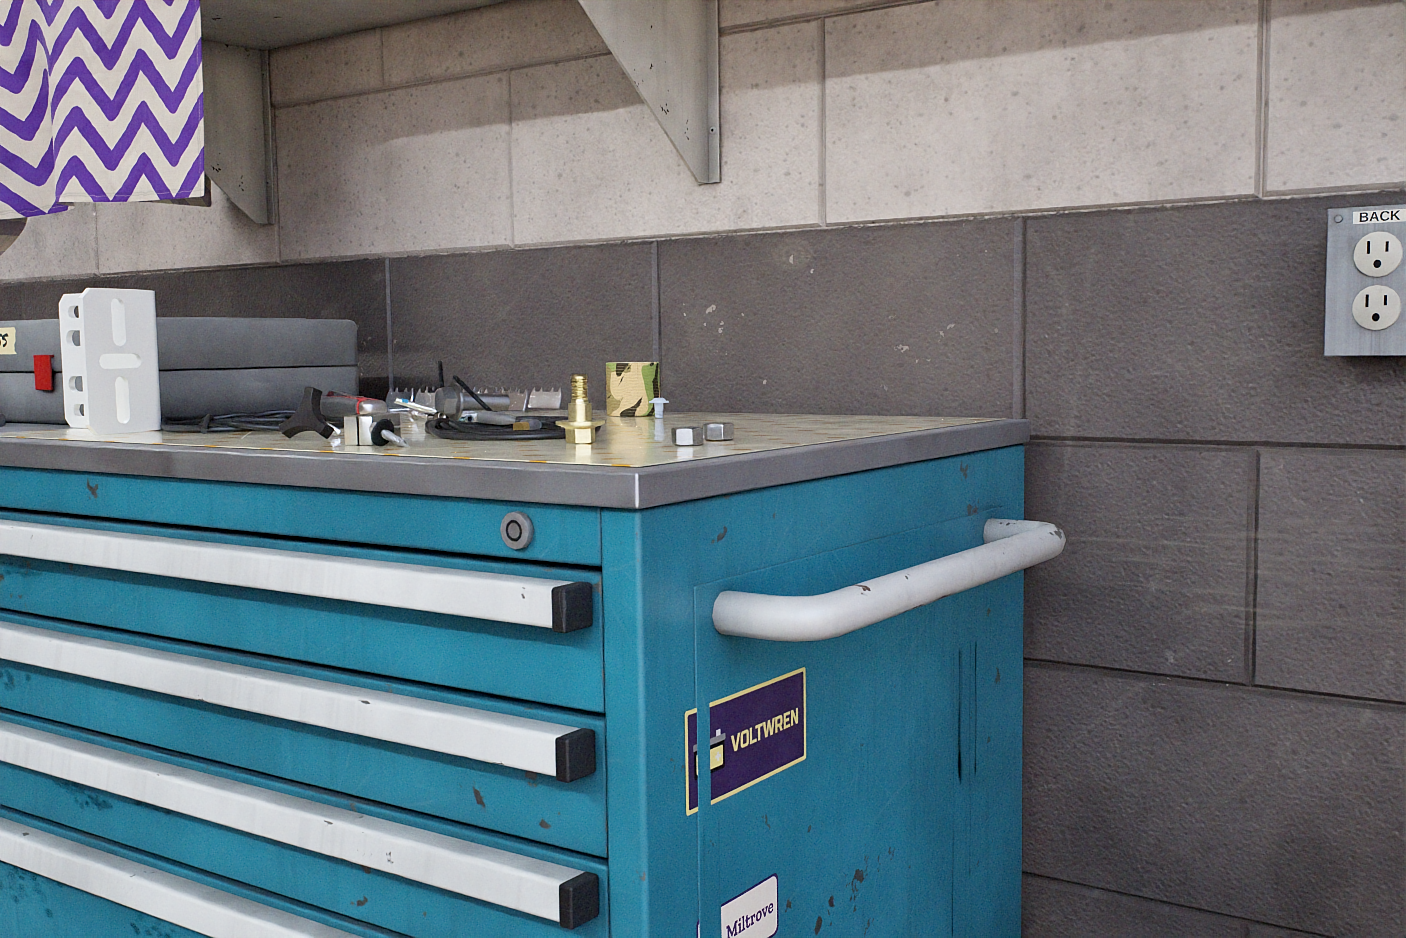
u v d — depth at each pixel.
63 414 1.317
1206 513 1.161
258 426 1.144
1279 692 1.143
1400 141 1.055
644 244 1.464
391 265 1.679
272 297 1.806
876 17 1.291
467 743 0.818
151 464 0.992
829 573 0.929
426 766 0.872
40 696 1.118
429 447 0.940
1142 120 1.162
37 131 1.573
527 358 1.568
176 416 1.353
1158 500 1.182
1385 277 1.030
